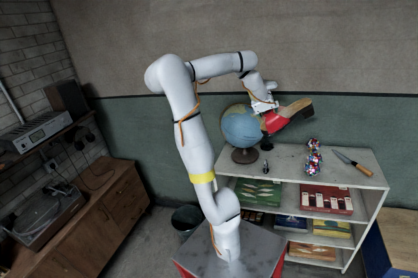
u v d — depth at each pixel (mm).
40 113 1360
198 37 1129
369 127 1042
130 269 1568
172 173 1843
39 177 1365
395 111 946
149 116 1576
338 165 1026
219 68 603
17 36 1169
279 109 892
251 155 1195
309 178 989
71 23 1367
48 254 1017
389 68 862
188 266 730
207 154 538
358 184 888
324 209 1073
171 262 1594
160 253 1678
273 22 958
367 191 1048
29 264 954
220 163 1214
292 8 893
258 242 776
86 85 1650
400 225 1092
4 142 1057
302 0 859
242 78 743
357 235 1109
